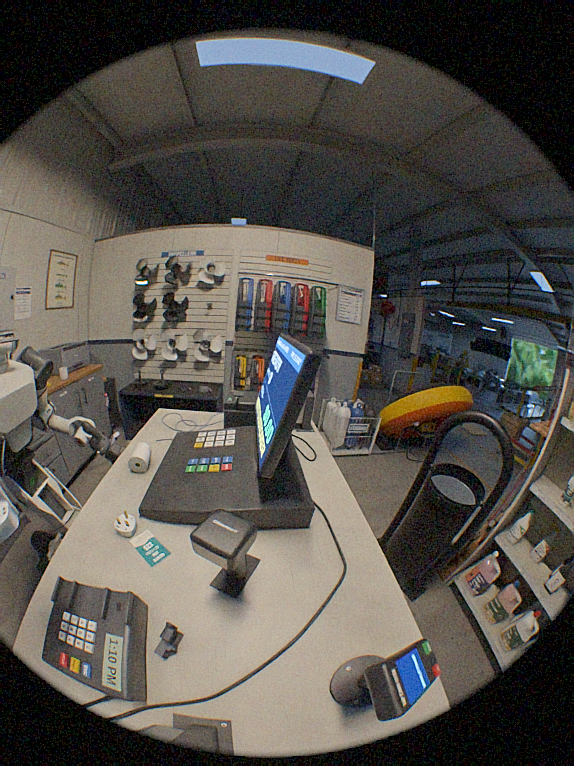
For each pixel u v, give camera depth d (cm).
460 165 109.7
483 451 242.2
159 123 102.2
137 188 216.1
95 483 149.2
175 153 147.3
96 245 181.8
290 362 43.3
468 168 105.4
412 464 224.5
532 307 409.9
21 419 40.1
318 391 269.1
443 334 1138.5
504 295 498.2
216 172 255.9
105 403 198.5
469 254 412.9
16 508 75.6
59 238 119.0
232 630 21.4
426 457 96.2
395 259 703.7
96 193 138.1
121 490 47.8
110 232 204.3
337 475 65.6
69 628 9.2
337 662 15.0
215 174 262.7
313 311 189.6
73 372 155.3
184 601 25.2
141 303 205.4
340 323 243.8
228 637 19.9
